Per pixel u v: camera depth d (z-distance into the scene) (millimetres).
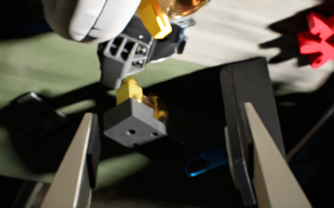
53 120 778
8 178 957
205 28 692
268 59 733
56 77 732
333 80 767
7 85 736
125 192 911
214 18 682
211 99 778
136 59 566
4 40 685
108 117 706
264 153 255
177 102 778
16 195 992
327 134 822
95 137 286
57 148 827
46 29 661
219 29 694
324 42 713
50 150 829
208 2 523
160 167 872
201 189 918
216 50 717
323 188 868
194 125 812
